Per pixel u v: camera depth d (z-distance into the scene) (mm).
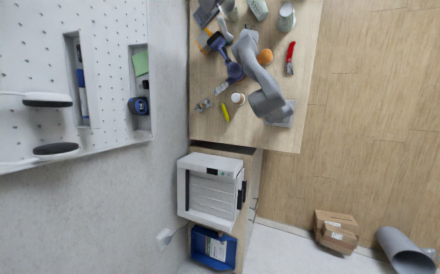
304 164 1484
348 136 1322
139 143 708
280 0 723
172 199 990
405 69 1131
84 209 530
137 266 781
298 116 778
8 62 337
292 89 767
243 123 885
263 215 1725
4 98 338
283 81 776
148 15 642
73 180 492
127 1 559
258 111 366
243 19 793
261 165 1563
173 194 994
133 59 592
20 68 353
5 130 344
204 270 1167
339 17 1213
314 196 1500
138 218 752
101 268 610
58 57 409
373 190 1323
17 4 340
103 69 512
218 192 873
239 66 738
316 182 1473
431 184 1185
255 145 882
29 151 381
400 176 1243
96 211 568
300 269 1208
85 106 441
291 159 1519
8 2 329
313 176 1474
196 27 889
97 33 485
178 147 986
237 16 779
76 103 453
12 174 377
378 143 1258
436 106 1106
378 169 1286
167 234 920
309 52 717
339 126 1333
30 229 416
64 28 414
